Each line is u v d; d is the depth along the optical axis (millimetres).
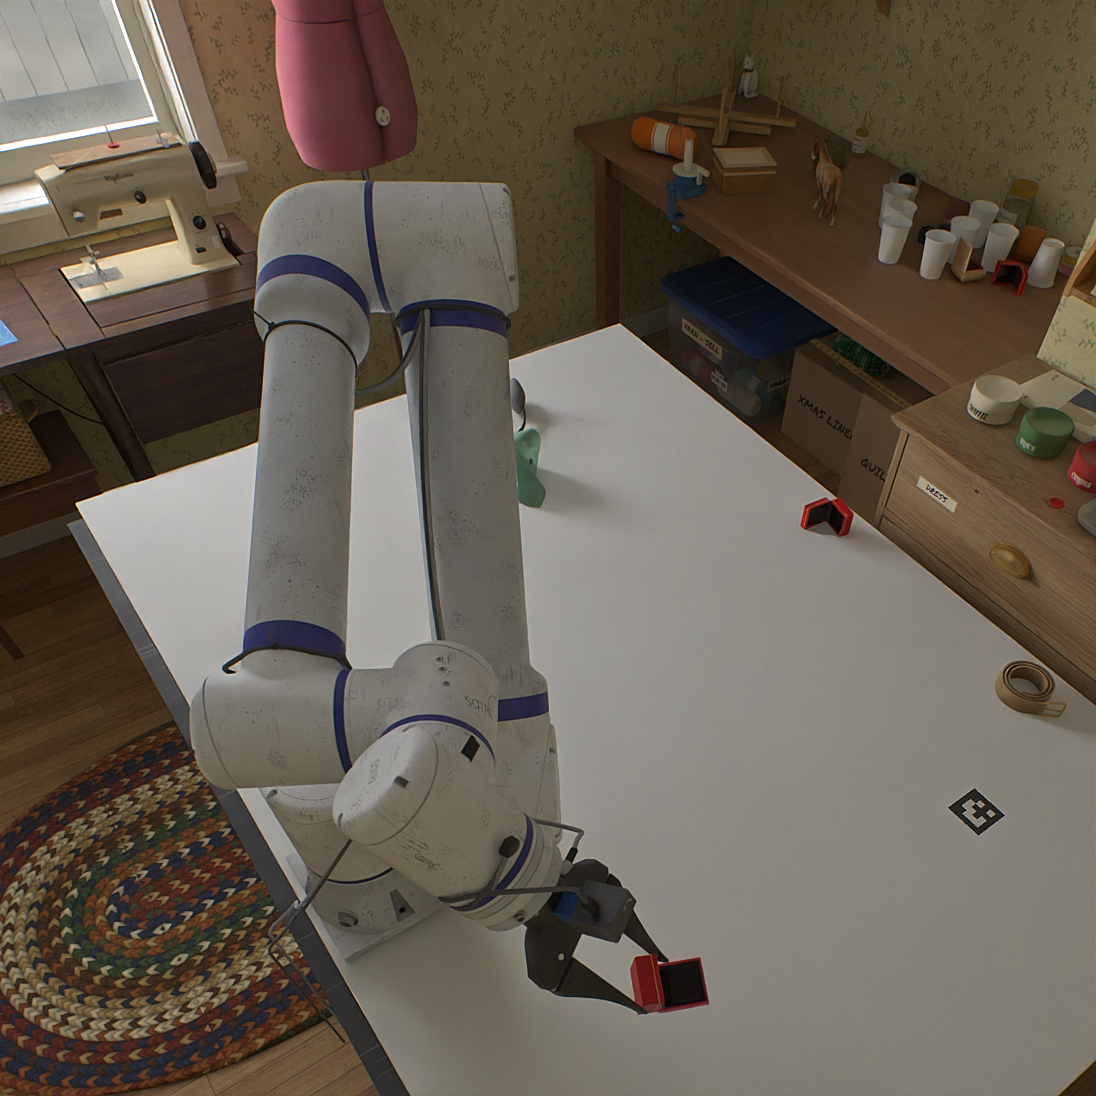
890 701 1501
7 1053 1799
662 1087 1119
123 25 2039
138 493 1692
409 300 912
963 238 2226
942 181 2588
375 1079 1108
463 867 655
